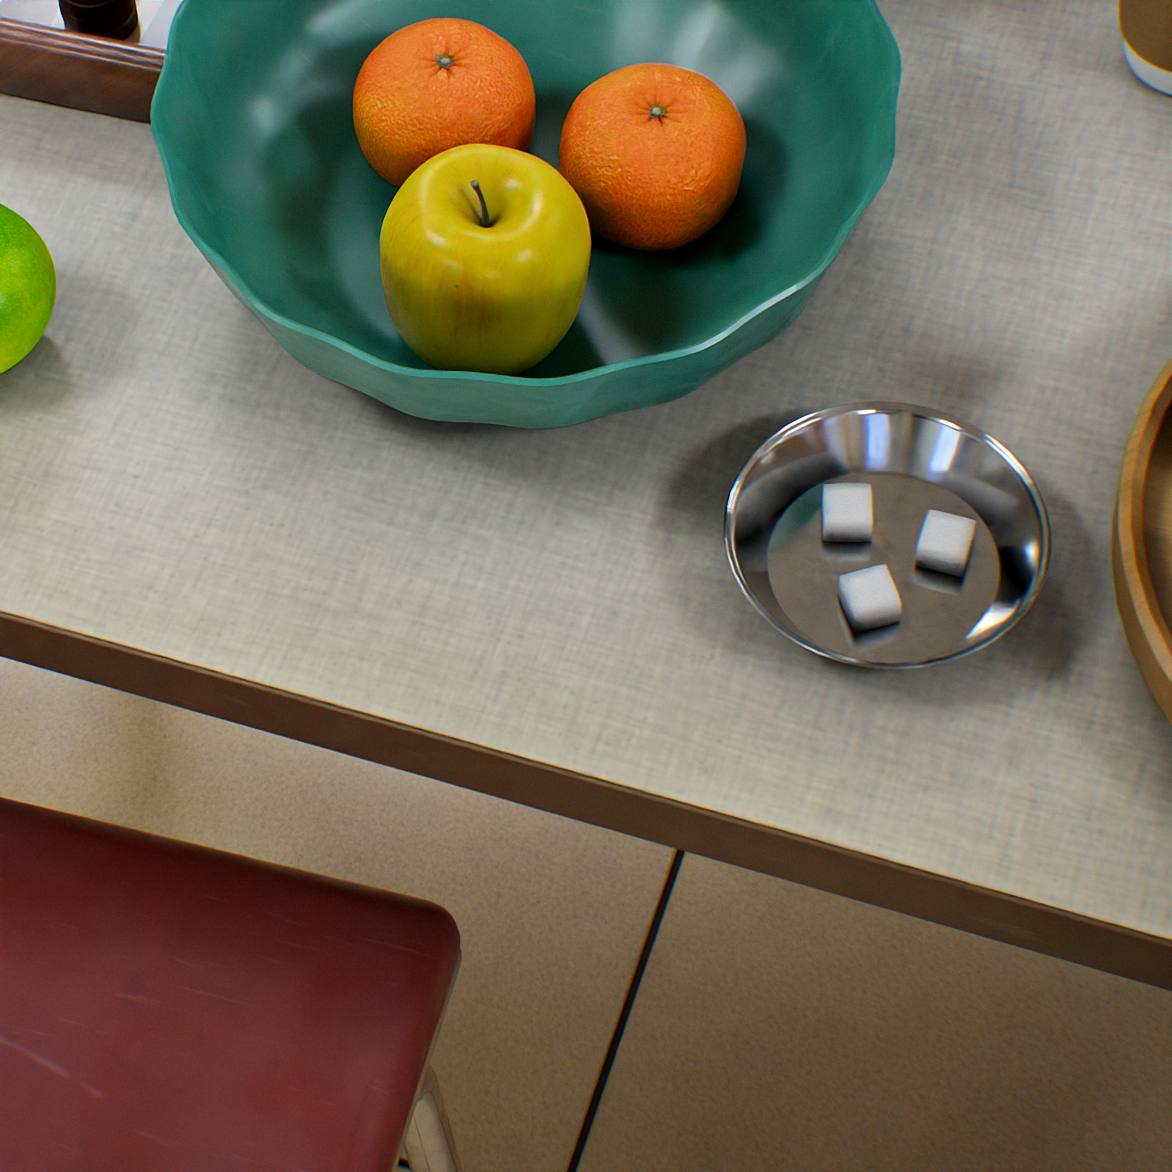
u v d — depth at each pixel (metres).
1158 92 1.156
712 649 1.034
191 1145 1.230
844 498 1.046
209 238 1.084
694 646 1.035
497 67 1.120
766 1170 1.717
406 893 1.828
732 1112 1.737
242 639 1.049
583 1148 1.732
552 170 1.076
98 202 1.162
